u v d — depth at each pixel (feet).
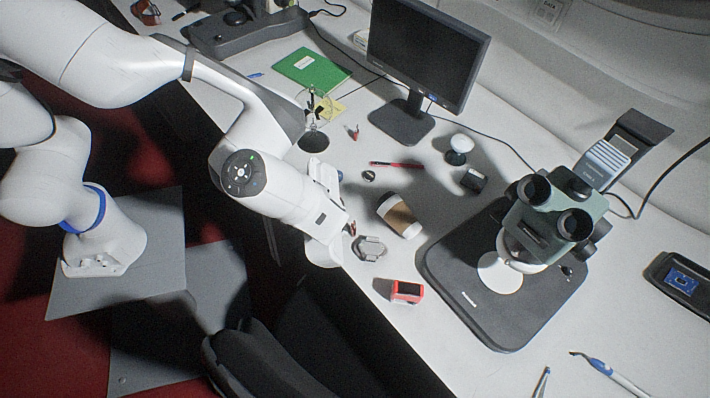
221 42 3.706
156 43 1.573
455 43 2.525
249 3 4.188
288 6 3.930
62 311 2.879
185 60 1.627
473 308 2.339
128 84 1.535
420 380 3.026
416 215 2.855
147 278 3.092
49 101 6.853
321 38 4.198
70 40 1.391
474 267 2.508
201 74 1.686
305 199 1.860
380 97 3.653
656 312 2.491
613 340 2.357
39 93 6.965
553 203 1.789
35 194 2.087
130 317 4.585
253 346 1.610
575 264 2.560
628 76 2.530
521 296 2.402
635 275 2.647
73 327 4.501
